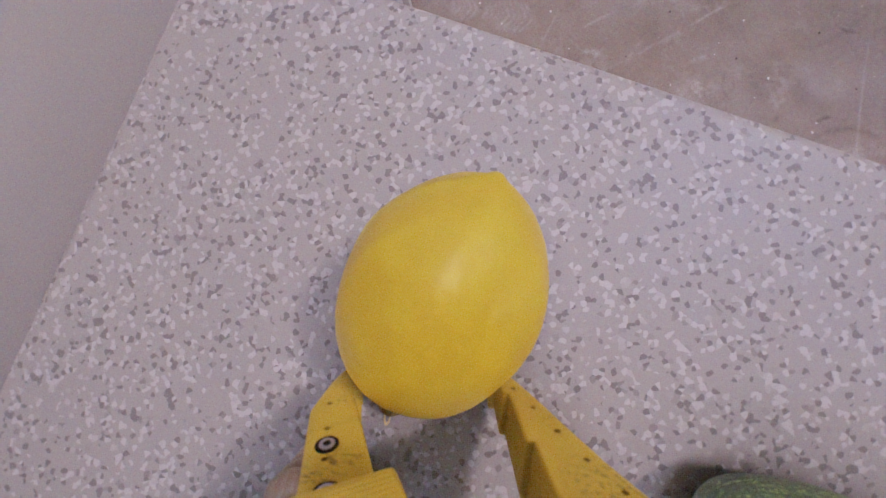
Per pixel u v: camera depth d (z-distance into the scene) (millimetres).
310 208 134
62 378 135
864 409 115
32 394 136
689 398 119
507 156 130
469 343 68
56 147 149
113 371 134
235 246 135
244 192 136
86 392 134
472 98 133
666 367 121
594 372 122
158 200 138
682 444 118
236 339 132
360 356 77
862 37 1011
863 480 114
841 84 1005
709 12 1047
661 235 124
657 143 127
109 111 162
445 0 1107
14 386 136
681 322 121
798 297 119
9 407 136
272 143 137
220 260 135
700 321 121
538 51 133
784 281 120
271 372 130
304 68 138
